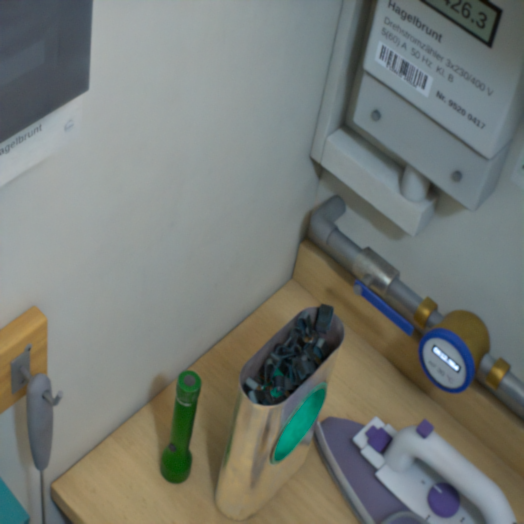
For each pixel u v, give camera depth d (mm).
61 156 809
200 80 910
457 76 942
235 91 968
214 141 987
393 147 1056
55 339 951
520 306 1070
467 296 1126
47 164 800
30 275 863
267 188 1136
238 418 988
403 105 1021
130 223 946
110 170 874
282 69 1018
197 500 1101
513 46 878
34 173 794
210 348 1251
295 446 1065
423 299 1127
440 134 999
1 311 858
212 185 1031
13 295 859
